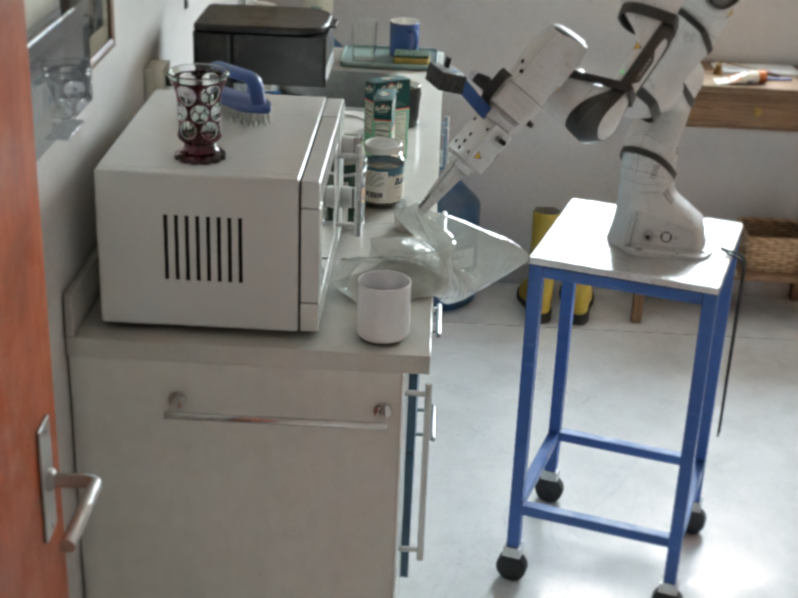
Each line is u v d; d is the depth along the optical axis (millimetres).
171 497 2185
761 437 3696
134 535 2218
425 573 3069
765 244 4264
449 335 4210
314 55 2593
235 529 2205
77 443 2151
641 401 3861
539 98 2304
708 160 4410
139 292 2072
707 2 2526
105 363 2090
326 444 2133
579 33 4259
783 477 3509
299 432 2126
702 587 3060
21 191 1342
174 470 2164
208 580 2248
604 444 3241
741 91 4008
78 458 2162
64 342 2076
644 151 2708
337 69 3577
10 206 1305
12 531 1355
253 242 2031
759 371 4062
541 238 4187
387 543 2203
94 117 2188
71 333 2067
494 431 3672
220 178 1992
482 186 4478
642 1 2341
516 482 2949
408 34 3659
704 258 2751
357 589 2243
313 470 2153
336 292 2262
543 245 2794
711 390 3093
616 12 4227
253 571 2237
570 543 3199
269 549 2218
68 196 2056
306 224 2015
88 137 2157
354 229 2344
